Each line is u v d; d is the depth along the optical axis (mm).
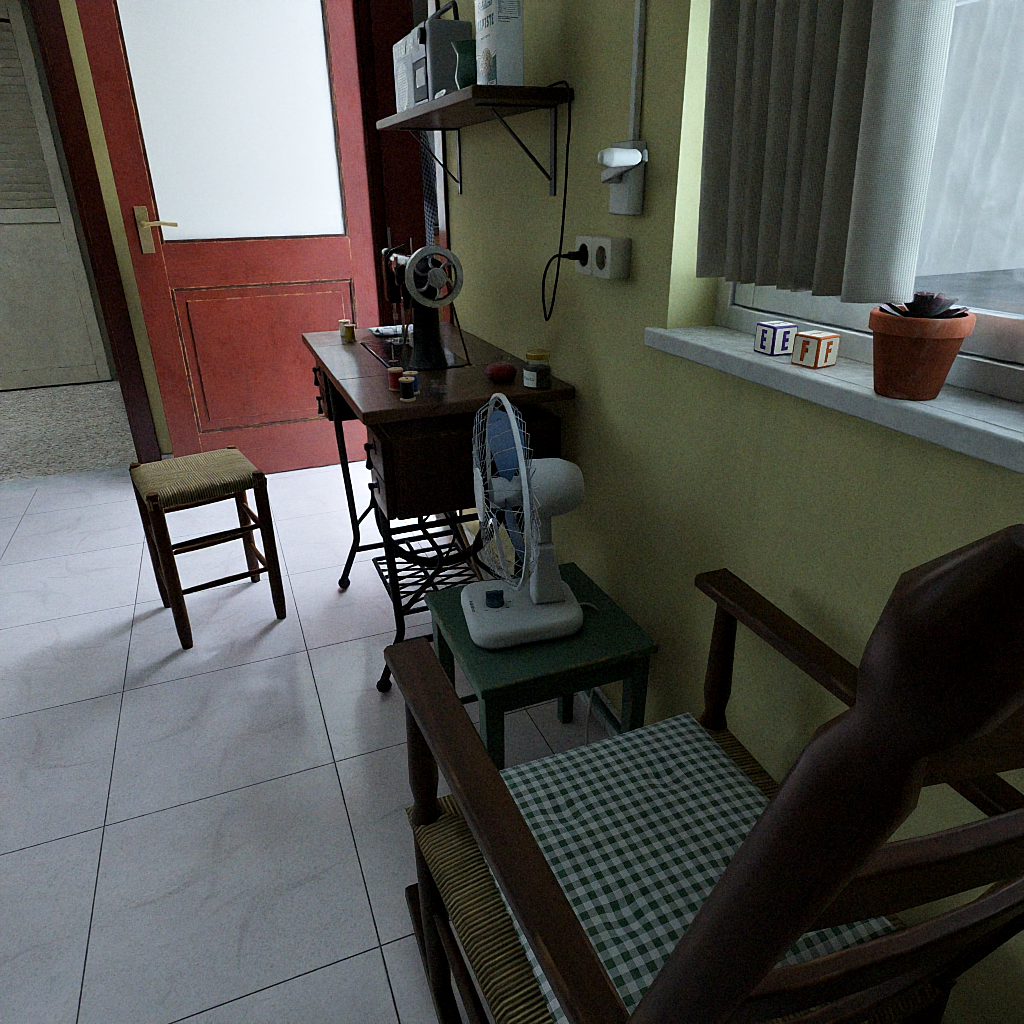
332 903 1260
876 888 297
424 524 1646
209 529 2660
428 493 1447
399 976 1142
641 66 1122
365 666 1883
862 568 881
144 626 2073
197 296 2804
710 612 1198
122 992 1125
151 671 1878
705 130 923
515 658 1235
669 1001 346
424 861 936
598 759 960
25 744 1636
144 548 2527
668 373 1197
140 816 1442
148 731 1669
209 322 2849
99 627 2072
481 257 1917
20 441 3642
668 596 1314
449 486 1459
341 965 1159
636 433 1325
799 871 242
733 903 278
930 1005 734
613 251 1228
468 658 1237
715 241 977
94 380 4723
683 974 327
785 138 833
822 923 313
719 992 313
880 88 685
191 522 2719
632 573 1427
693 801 887
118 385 4668
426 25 1572
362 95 2745
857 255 746
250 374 2979
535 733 1643
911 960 415
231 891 1285
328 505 2845
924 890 313
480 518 1228
